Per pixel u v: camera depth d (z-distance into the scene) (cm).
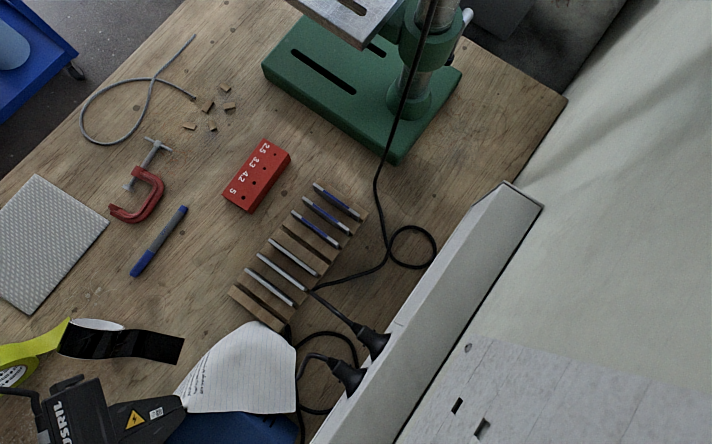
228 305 53.8
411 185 58.1
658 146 24.6
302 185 58.0
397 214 57.0
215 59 62.8
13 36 145.2
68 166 58.3
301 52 59.2
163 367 51.9
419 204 57.4
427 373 33.1
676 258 16.4
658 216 19.5
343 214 54.3
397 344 33.6
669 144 23.5
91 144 59.2
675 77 29.7
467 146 59.6
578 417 12.5
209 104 60.4
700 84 25.3
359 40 40.7
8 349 46.9
